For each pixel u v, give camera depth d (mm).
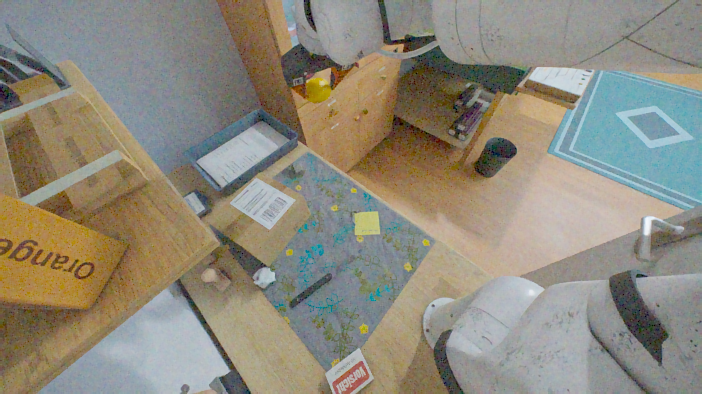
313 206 717
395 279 585
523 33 114
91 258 213
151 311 437
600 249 654
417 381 470
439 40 155
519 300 278
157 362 356
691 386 127
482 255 1462
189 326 501
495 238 1524
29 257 173
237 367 492
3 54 389
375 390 464
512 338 201
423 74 2392
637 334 144
